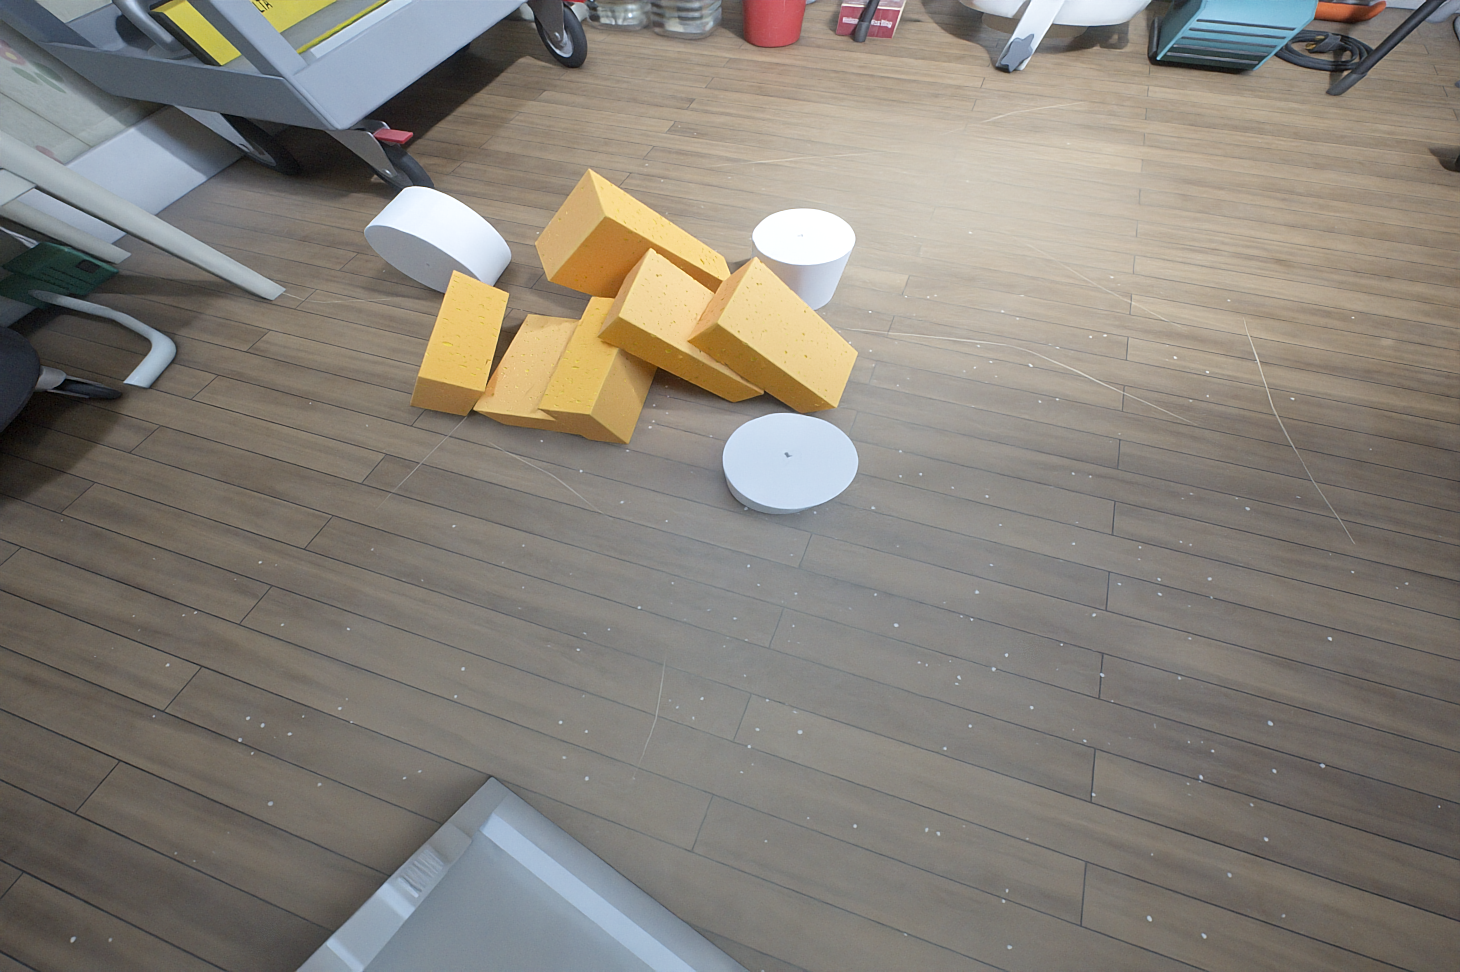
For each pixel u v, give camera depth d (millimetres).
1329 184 591
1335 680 339
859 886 292
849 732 330
